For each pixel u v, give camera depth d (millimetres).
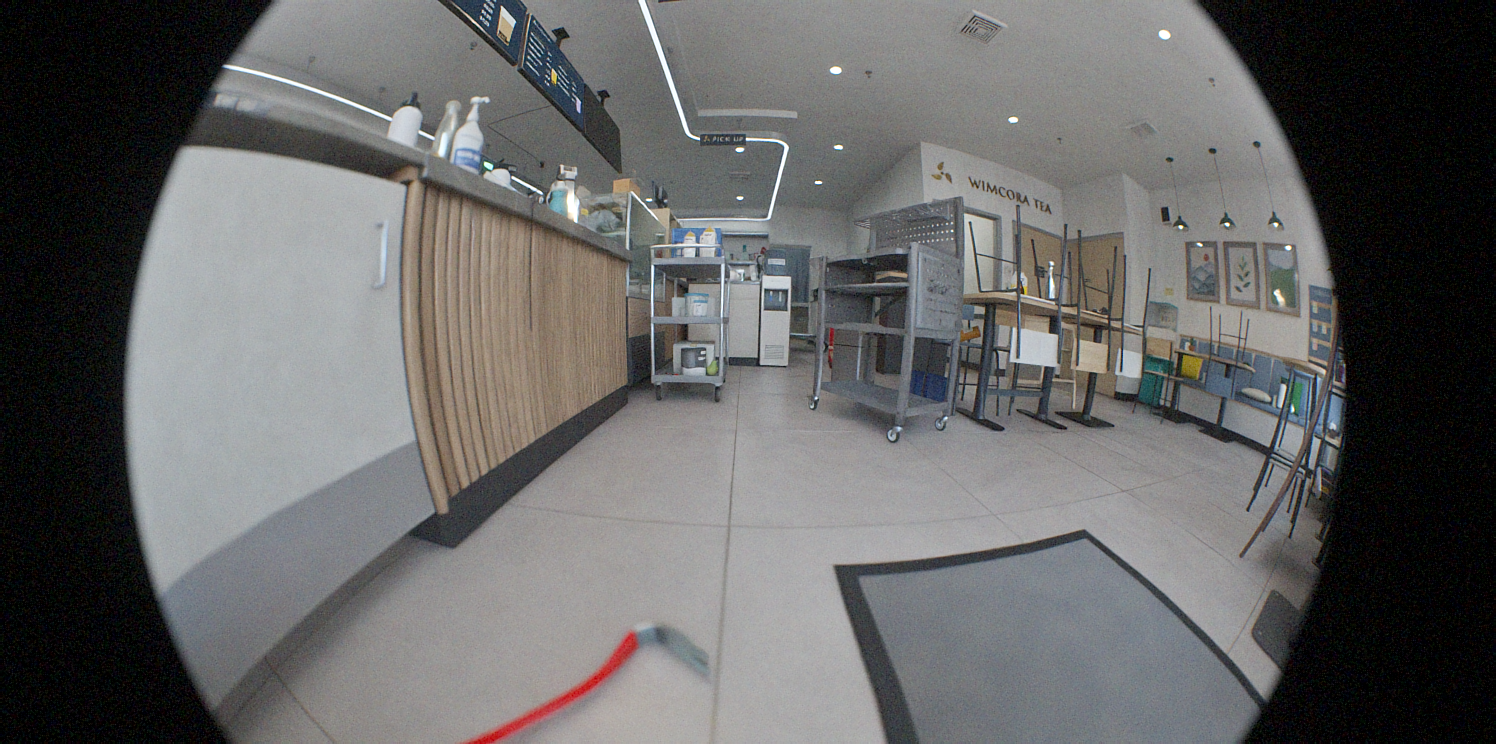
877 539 814
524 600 559
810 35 1805
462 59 1411
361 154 300
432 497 622
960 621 509
